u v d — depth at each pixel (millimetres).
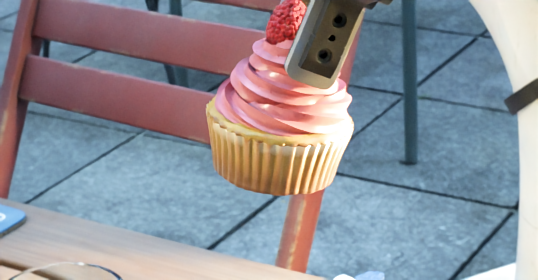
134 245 954
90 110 1398
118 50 1387
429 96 3153
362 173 2778
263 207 2669
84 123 3137
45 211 1015
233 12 3856
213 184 2770
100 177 2836
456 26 3624
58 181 2830
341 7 526
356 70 3350
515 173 2732
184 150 2945
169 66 3120
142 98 1361
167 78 3133
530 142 867
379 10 3794
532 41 836
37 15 1457
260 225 2584
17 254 951
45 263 936
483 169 2759
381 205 2633
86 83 1406
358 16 528
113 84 1385
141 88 1364
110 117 1382
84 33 1416
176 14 2985
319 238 2519
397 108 3099
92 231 979
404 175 2756
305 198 1229
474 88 3189
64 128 3105
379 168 2796
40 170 2888
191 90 1328
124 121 1371
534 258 894
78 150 2979
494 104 3088
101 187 2789
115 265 928
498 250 2432
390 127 2997
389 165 2807
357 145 2915
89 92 1402
